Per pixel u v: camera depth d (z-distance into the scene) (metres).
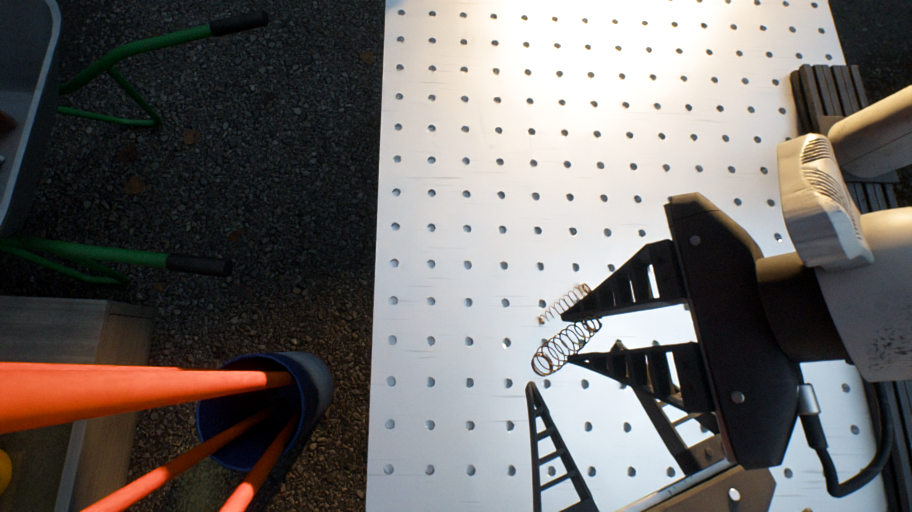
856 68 0.781
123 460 1.286
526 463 0.623
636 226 0.722
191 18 1.737
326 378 1.278
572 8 0.833
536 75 0.791
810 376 0.667
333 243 1.515
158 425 1.348
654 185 0.742
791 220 0.202
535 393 0.331
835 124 0.740
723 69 0.807
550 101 0.778
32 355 1.138
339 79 1.684
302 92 1.665
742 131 0.774
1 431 0.196
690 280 0.283
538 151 0.752
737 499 0.282
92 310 1.172
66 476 1.087
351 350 1.424
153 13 1.734
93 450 1.152
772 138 0.773
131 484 0.633
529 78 0.789
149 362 1.395
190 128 1.612
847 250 0.192
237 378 0.538
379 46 1.728
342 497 1.311
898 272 0.204
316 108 1.649
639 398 0.339
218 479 1.314
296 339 1.428
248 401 1.221
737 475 0.290
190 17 1.738
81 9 1.733
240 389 0.556
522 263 0.700
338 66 1.699
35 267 1.462
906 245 0.206
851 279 0.215
